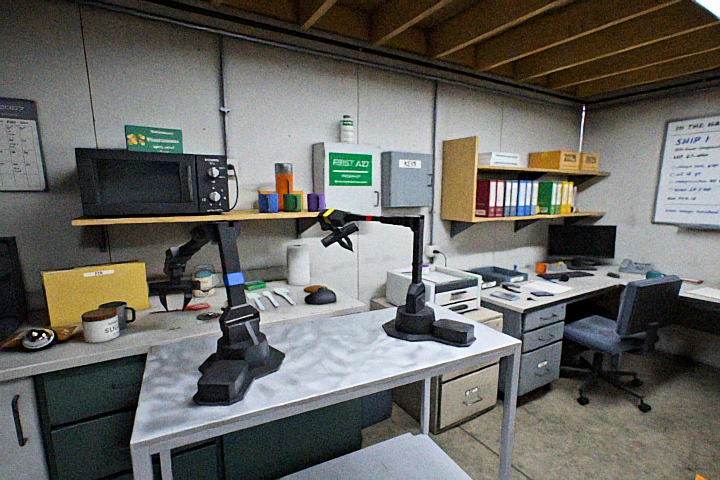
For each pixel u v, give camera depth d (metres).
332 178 1.877
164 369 0.929
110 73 1.455
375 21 1.926
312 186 1.981
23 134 1.343
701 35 2.058
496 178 2.739
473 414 2.024
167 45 1.540
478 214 2.424
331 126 1.987
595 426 1.947
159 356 1.002
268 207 1.494
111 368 1.088
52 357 1.020
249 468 1.374
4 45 1.289
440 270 2.307
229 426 0.736
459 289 2.065
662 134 2.751
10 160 1.335
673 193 2.709
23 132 1.342
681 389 2.319
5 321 1.200
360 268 2.220
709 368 2.598
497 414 2.049
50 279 1.214
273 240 1.911
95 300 1.314
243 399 0.796
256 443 1.374
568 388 2.323
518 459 1.704
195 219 1.333
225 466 1.322
